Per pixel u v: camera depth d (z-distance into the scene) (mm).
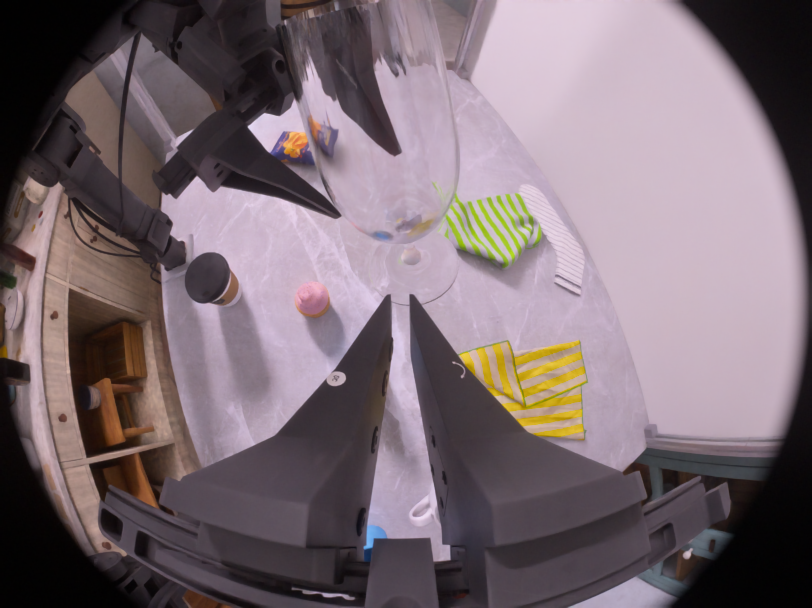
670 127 283
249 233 524
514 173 640
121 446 935
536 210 608
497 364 502
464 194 601
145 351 1113
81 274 677
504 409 56
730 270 260
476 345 513
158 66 846
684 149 277
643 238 438
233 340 466
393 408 468
